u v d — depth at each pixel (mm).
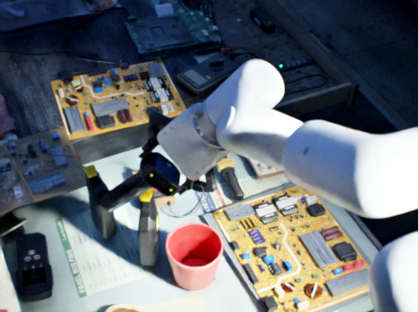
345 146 706
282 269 1317
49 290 1254
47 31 1882
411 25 3370
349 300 1274
